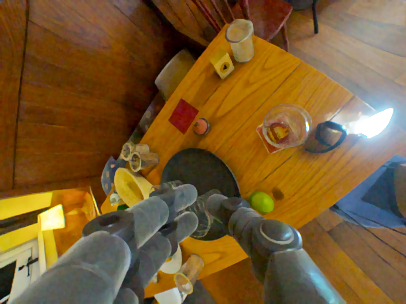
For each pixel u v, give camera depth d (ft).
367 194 1.889
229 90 1.357
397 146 0.714
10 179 2.094
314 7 2.311
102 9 1.485
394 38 2.099
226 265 1.271
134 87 2.781
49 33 1.317
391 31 2.121
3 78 1.308
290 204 1.044
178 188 0.336
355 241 2.267
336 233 2.462
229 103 1.351
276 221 0.215
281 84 1.126
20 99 1.529
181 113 1.638
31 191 2.448
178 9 2.225
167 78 2.454
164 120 1.785
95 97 2.340
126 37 1.964
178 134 1.655
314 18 2.491
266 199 0.992
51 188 2.792
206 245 1.395
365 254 2.163
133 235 0.177
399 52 2.062
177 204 0.300
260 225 0.221
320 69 2.776
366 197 1.892
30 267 2.757
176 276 1.226
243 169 1.253
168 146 1.726
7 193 2.176
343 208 2.058
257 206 0.991
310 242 2.698
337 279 2.342
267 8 2.030
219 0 2.539
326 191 0.924
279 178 1.099
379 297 2.049
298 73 1.055
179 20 2.410
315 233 2.669
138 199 1.798
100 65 2.010
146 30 2.082
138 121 3.610
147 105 3.414
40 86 1.597
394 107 2.080
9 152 1.817
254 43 1.250
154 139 1.864
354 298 2.191
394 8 2.123
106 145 3.409
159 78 2.620
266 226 0.205
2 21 1.101
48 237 3.162
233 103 1.331
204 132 1.336
